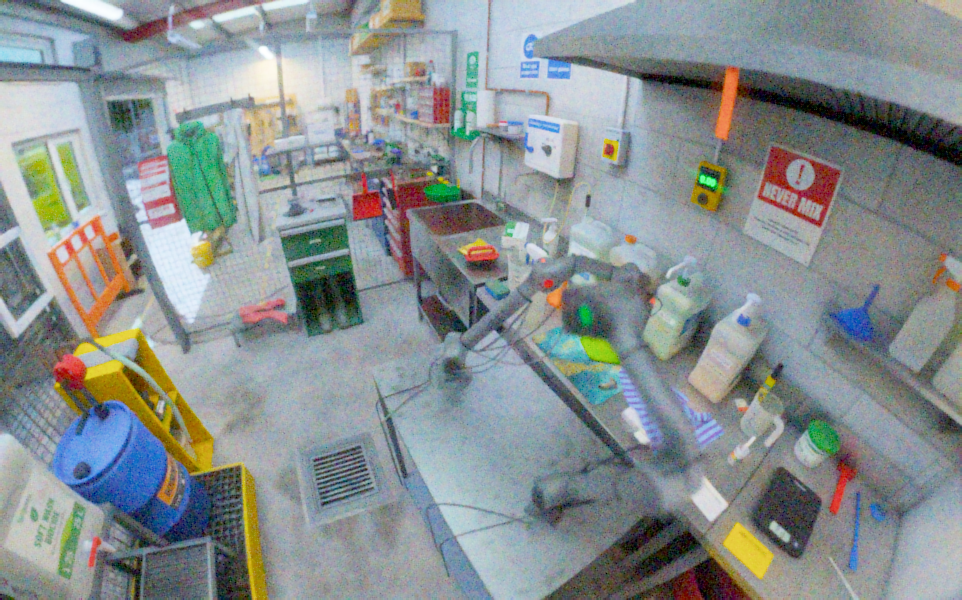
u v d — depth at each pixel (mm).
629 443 779
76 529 386
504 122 1777
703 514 586
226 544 964
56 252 1503
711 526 569
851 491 526
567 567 543
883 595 284
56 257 1498
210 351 2116
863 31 233
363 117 6301
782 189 731
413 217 2028
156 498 770
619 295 400
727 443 744
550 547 583
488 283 1358
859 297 577
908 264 444
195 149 1605
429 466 750
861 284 568
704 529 555
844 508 494
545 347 1093
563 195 1660
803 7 315
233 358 2092
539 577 528
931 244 384
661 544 729
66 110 1680
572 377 981
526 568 545
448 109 2534
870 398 554
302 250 2031
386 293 2921
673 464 310
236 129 1657
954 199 317
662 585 903
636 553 832
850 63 245
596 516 639
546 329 1176
